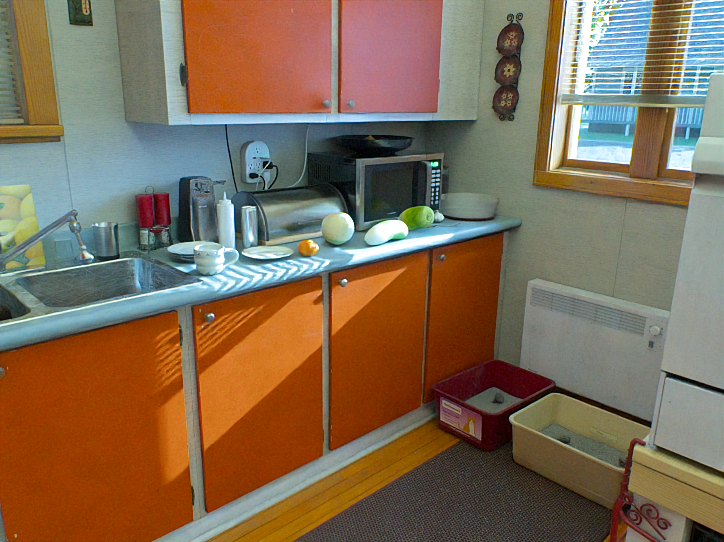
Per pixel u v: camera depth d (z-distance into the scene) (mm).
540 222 2659
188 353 1727
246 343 1840
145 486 1701
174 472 1759
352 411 2256
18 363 1393
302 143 2512
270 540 1899
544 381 2636
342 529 1941
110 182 1996
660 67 2242
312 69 2064
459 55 2612
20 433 1430
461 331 2651
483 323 2764
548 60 2477
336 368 2144
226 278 1750
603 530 1961
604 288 2500
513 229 2767
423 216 2325
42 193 1860
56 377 1461
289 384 2002
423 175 2553
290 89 2019
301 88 2049
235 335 1805
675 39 2188
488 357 2861
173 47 1731
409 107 2437
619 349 2409
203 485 1867
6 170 1778
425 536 1912
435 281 2440
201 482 1859
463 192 2934
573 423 2472
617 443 2345
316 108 2112
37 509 1499
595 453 2313
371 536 1913
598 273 2507
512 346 2892
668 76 2228
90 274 1860
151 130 2055
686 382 1246
